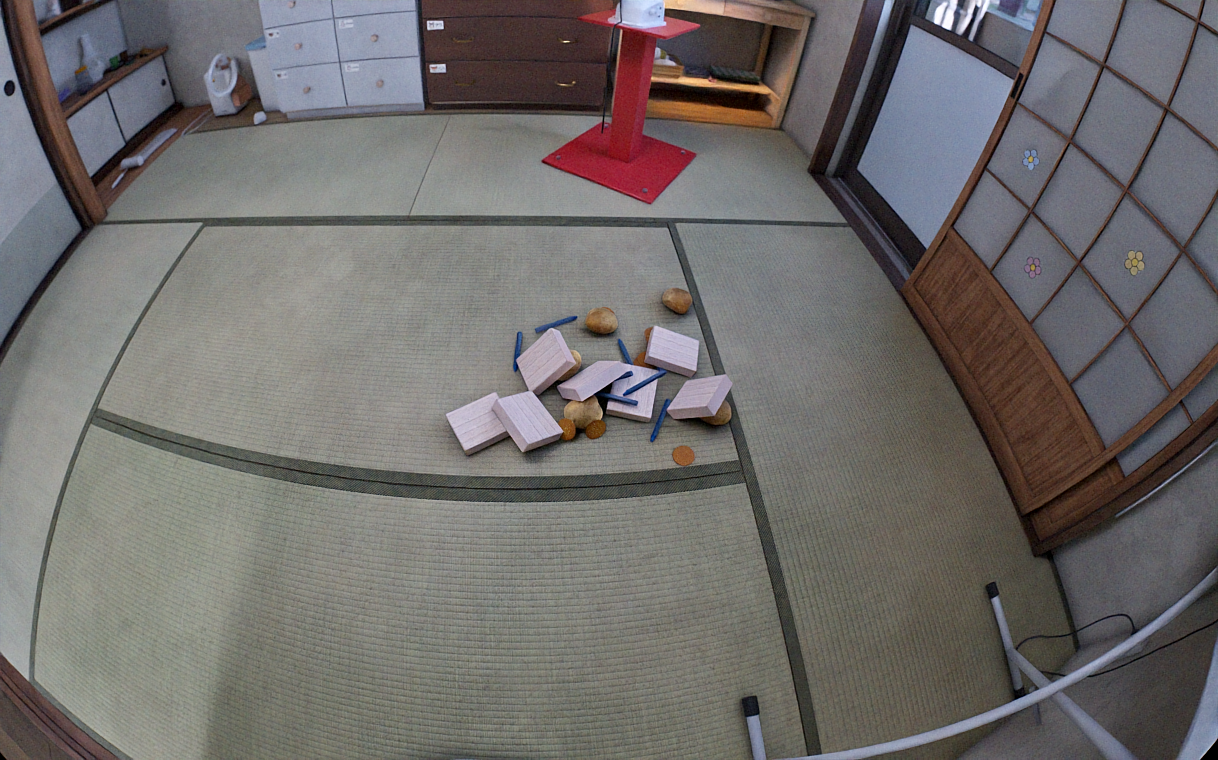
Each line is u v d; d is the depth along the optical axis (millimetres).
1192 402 315
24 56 600
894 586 644
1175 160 392
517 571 685
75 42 1216
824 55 1905
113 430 640
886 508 796
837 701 461
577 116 2169
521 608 628
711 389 932
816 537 757
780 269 1425
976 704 355
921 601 602
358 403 911
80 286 935
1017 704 185
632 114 1685
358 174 1627
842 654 543
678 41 2413
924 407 1017
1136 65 455
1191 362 332
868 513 791
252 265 1186
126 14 1569
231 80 1833
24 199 755
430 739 391
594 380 943
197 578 484
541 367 989
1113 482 474
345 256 1273
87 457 547
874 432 961
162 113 1966
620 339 1141
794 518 794
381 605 581
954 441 924
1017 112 867
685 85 2606
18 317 706
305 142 1806
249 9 1872
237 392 852
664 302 1226
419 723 413
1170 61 354
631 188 1683
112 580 366
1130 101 496
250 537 603
